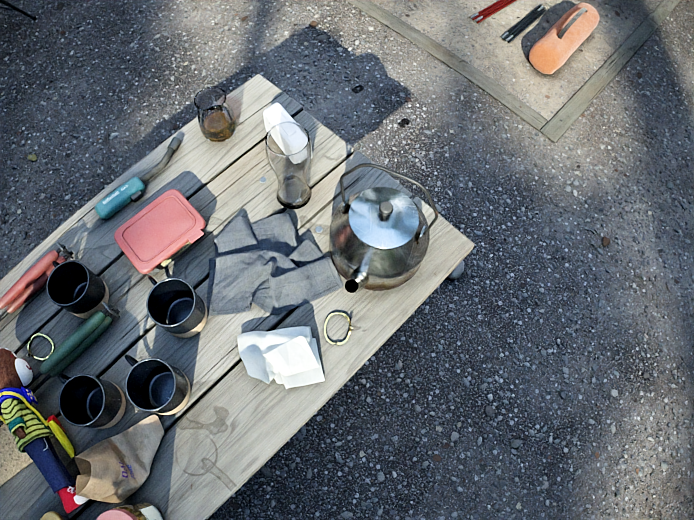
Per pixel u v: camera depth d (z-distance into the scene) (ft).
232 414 2.566
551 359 5.229
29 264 2.832
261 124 3.278
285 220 2.934
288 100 3.366
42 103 6.315
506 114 6.498
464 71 6.730
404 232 2.513
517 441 4.857
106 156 5.982
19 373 2.271
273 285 2.725
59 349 2.462
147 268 2.671
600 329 5.378
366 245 2.530
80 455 2.267
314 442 4.818
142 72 6.550
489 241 5.741
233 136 3.233
